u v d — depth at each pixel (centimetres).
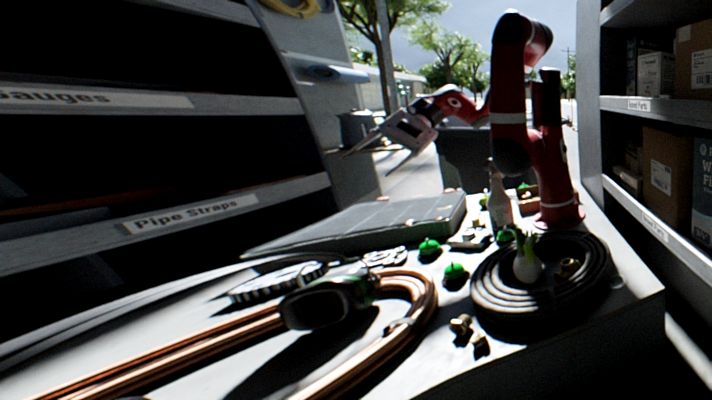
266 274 53.1
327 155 102.8
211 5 59.0
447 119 155.6
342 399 31.7
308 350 37.6
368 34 463.7
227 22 62.7
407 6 522.7
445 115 73.3
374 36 468.6
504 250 65.2
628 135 111.5
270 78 66.1
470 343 40.7
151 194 60.5
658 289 64.0
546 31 77.3
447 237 73.9
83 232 46.3
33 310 59.6
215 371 36.8
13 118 57.1
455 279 55.4
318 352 37.2
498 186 82.9
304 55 106.3
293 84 68.2
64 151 58.9
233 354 38.5
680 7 73.7
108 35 58.5
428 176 325.9
